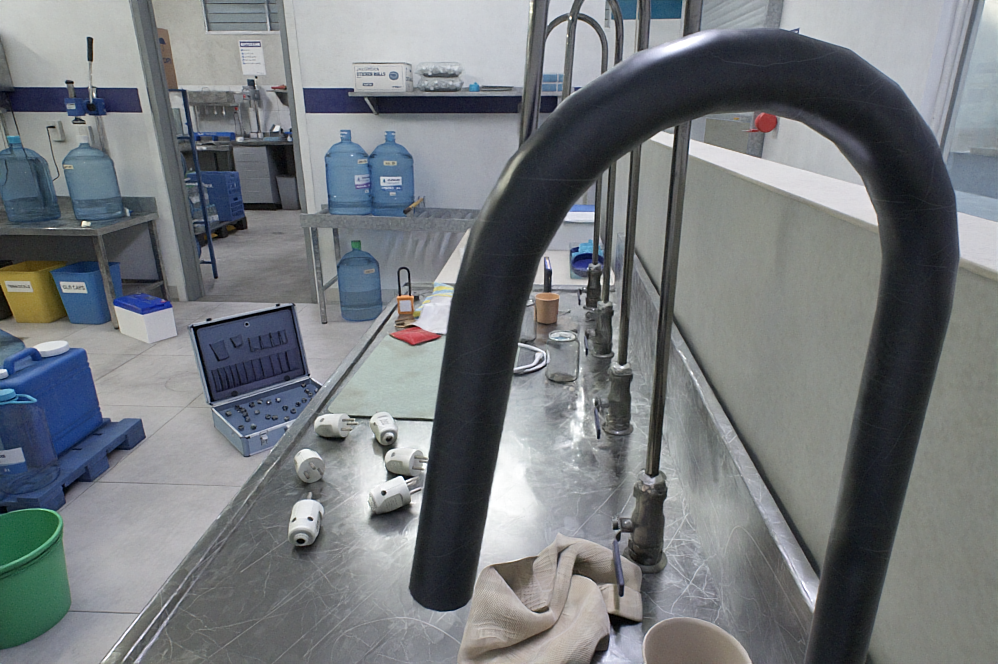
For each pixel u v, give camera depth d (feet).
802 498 1.782
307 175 13.275
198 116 27.014
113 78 12.901
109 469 7.877
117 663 1.979
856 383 1.486
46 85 13.037
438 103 12.644
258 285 15.697
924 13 8.573
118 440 8.061
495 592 2.076
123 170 13.535
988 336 1.052
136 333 12.119
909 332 0.675
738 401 2.378
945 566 1.154
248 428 8.410
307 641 2.094
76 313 12.901
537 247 0.534
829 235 1.642
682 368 2.927
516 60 12.279
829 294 1.635
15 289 12.760
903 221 0.633
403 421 3.506
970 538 1.089
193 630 2.142
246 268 17.297
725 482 2.208
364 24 12.237
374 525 2.654
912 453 0.725
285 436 3.296
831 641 0.828
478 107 12.620
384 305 14.128
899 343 0.683
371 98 12.247
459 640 2.093
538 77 1.648
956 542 1.125
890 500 0.741
